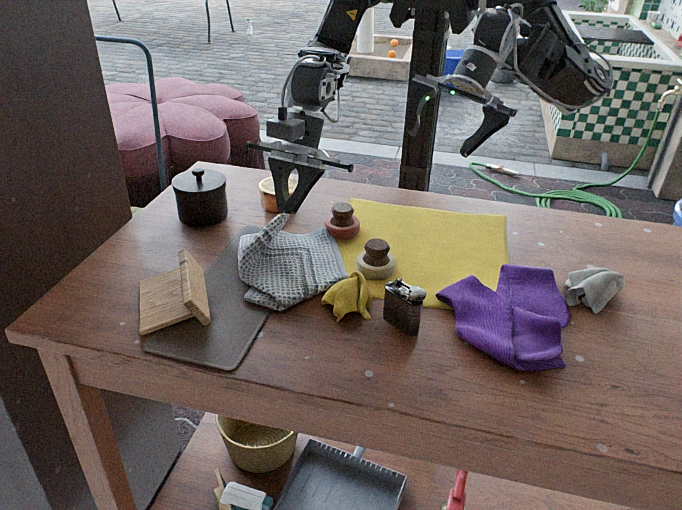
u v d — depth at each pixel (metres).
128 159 2.411
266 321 0.768
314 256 0.897
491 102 0.824
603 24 4.038
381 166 3.125
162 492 1.229
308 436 1.366
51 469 0.978
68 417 0.853
